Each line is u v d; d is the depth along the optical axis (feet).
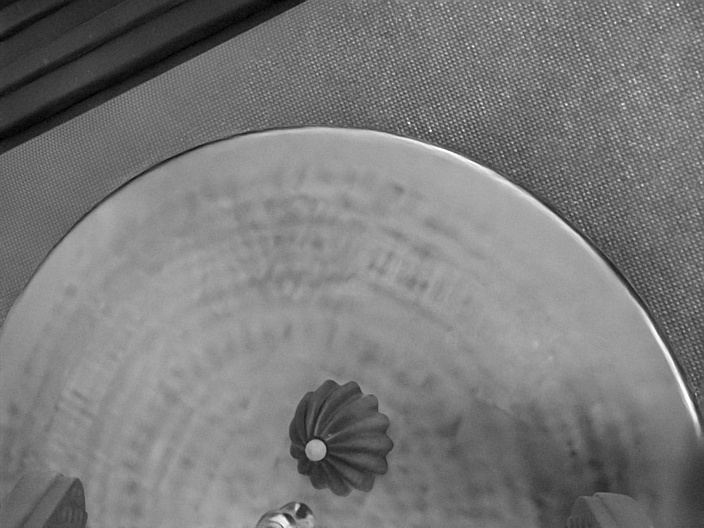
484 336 0.847
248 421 0.908
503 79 1.133
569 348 0.826
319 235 0.893
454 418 0.853
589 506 0.641
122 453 0.945
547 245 0.834
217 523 0.914
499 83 1.134
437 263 0.861
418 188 0.868
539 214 0.836
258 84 1.220
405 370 0.867
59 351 0.968
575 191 1.108
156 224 0.941
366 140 0.883
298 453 0.830
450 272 0.857
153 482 0.934
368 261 0.879
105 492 0.949
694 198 1.072
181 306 0.931
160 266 0.939
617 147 1.096
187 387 0.927
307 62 1.202
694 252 1.071
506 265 0.843
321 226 0.893
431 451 0.858
